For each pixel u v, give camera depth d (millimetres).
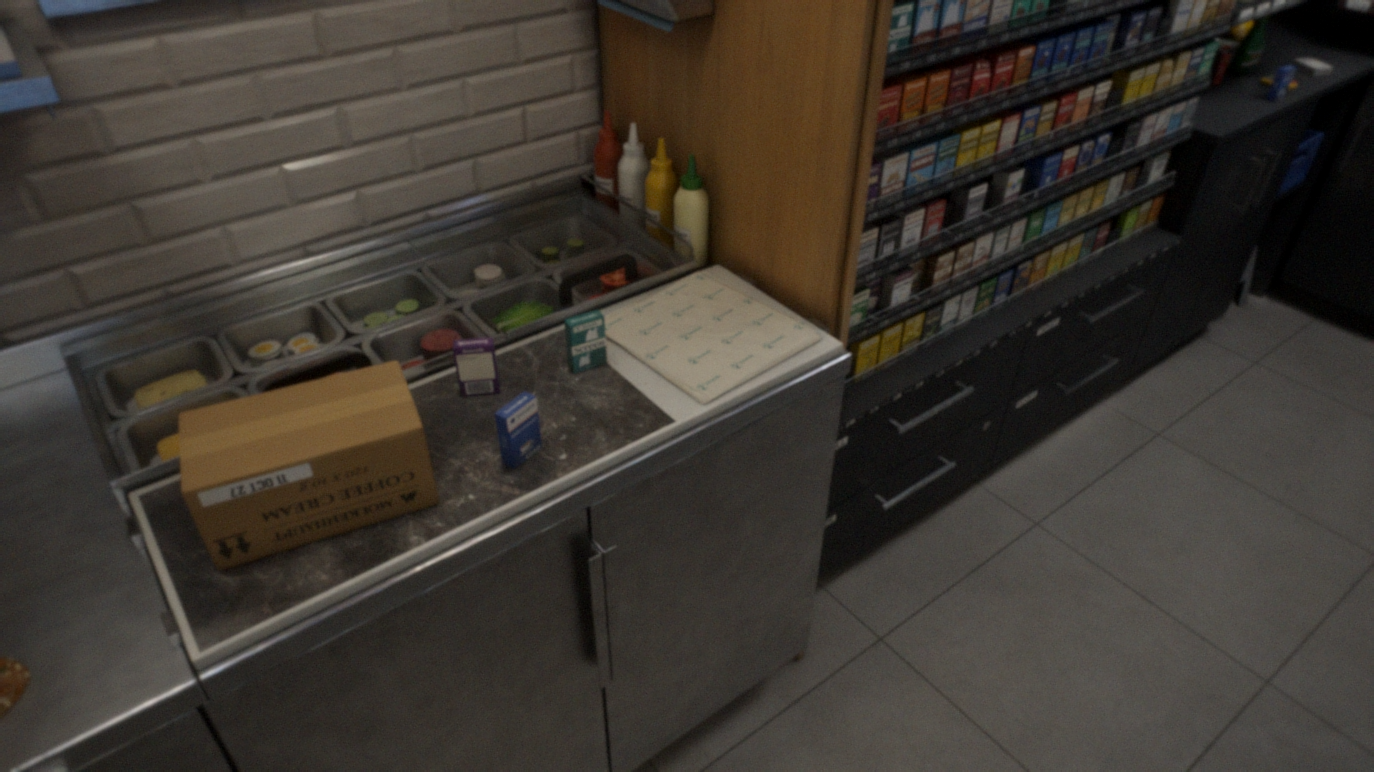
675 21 1386
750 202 1522
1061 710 1937
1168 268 2517
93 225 1337
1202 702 1955
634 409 1292
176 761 996
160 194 1376
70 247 1332
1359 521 2392
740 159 1501
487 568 1158
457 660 1210
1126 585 2213
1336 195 2968
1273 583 2221
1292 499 2456
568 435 1245
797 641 1854
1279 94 2476
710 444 1330
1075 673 2011
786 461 1484
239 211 1457
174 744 983
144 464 1262
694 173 1557
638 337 1430
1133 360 2701
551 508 1172
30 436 1266
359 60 1458
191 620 992
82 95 1251
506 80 1635
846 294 1446
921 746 1868
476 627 1201
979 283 2049
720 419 1309
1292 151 2673
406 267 1658
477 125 1642
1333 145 2951
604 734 1550
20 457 1231
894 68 1491
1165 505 2434
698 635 1585
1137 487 2489
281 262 1541
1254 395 2824
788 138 1388
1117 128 2137
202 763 1021
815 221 1408
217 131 1383
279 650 1005
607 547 1295
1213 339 3072
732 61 1427
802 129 1356
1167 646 2070
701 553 1460
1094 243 2313
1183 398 2810
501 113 1664
